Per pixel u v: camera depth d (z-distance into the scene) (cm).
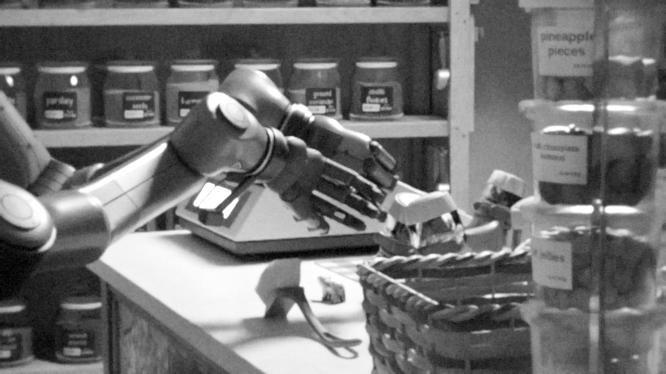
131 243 241.8
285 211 222.9
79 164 351.8
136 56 352.1
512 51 377.9
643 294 112.4
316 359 160.1
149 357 224.3
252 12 327.3
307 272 213.7
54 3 320.4
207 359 190.2
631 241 111.0
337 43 363.5
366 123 337.1
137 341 231.0
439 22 348.0
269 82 189.6
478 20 374.8
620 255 110.9
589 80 109.1
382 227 228.9
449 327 121.0
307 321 172.1
